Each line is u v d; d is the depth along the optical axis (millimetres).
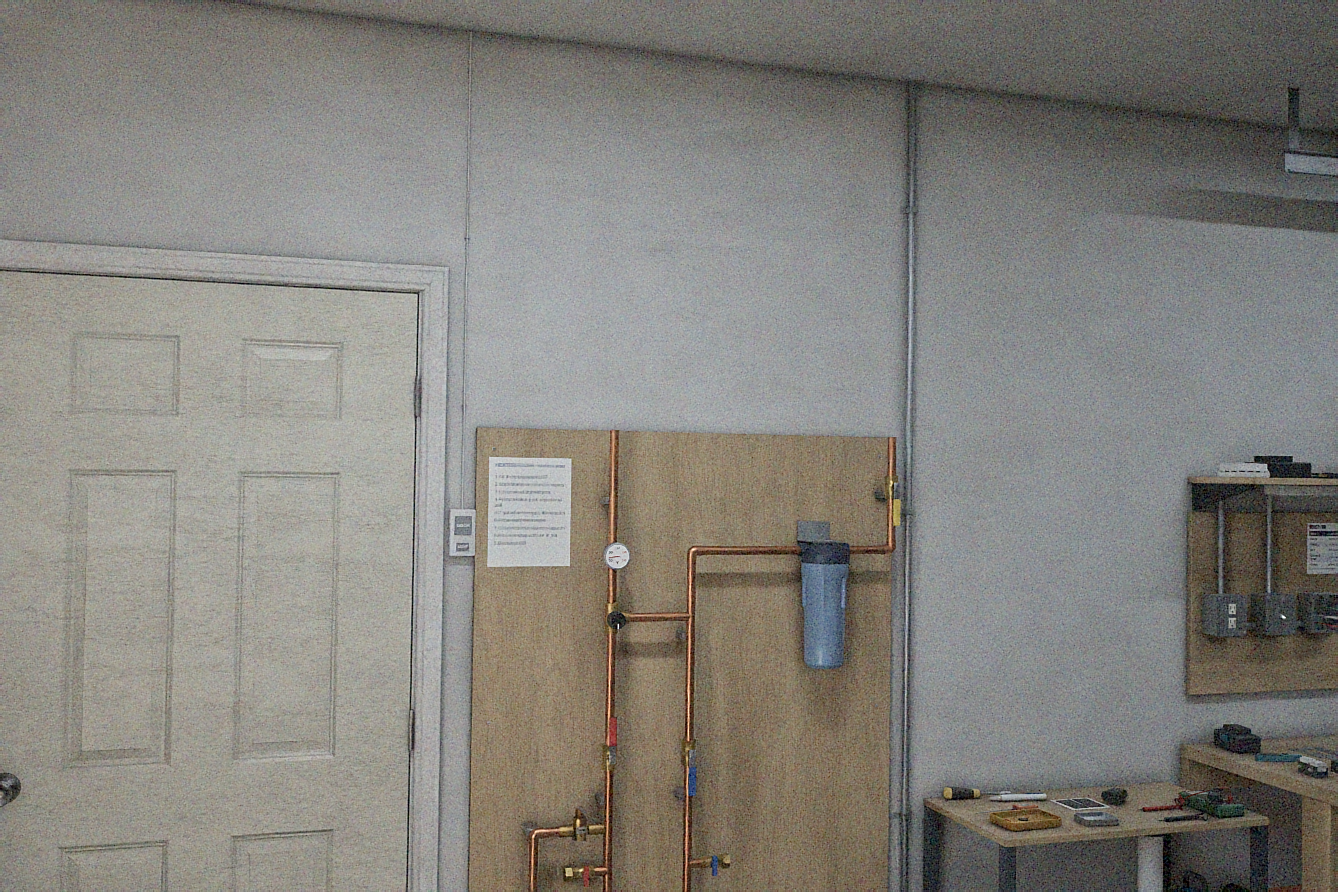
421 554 2951
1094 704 3503
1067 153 3504
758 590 3192
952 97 3400
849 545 3269
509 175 3038
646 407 3131
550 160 3068
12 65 2719
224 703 2827
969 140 3413
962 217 3403
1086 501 3505
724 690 3161
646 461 3110
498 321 3024
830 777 3243
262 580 2856
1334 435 3765
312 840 2884
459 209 3001
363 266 2915
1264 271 3698
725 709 3161
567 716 3041
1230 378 3656
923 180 3370
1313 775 3198
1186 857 3585
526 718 3011
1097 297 3526
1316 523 3715
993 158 3434
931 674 3354
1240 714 3648
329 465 2903
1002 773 3413
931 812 3301
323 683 2896
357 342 2926
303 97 2898
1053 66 3213
